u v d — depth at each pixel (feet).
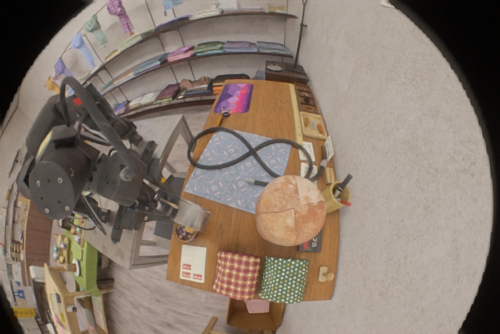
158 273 3.577
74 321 1.155
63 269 2.179
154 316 3.155
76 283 2.612
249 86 2.061
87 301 2.506
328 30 0.778
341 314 0.912
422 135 0.301
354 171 1.182
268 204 0.718
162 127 1.736
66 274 3.475
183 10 1.109
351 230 1.167
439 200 0.237
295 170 1.521
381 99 0.585
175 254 1.345
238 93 1.999
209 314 3.191
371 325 0.499
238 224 1.396
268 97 1.935
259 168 1.547
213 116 1.853
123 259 1.235
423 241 0.334
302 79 1.961
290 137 1.658
